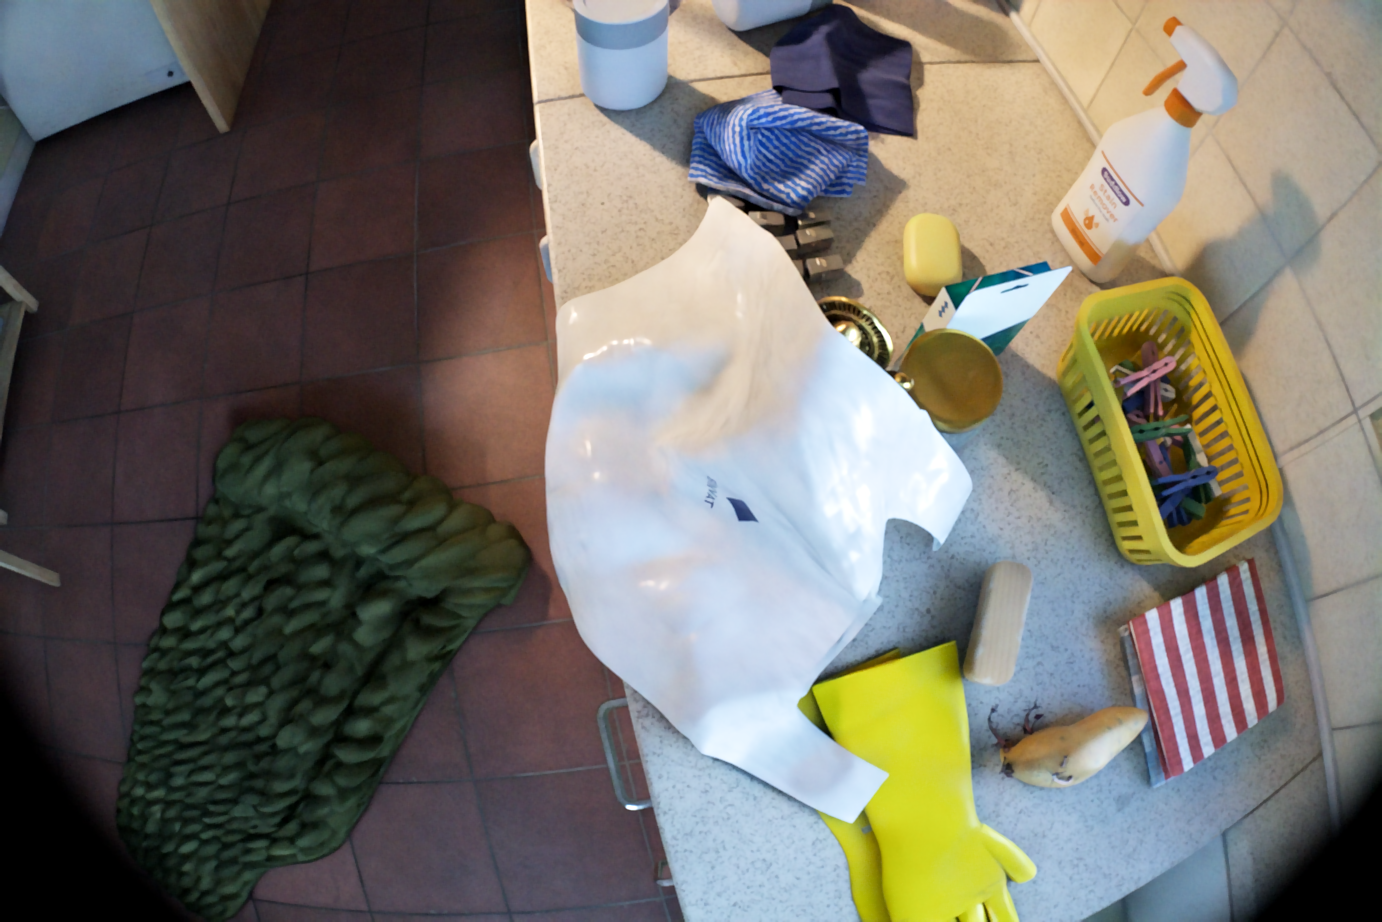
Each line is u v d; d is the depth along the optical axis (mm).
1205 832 390
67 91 1688
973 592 507
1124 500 503
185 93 1937
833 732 442
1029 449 568
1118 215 584
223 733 1045
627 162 687
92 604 1142
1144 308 579
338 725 1107
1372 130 378
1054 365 608
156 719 1021
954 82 779
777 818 418
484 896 990
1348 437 441
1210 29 535
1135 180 549
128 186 1736
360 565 1287
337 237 1683
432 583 1215
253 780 991
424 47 2039
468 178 1792
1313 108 437
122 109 1903
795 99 704
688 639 457
